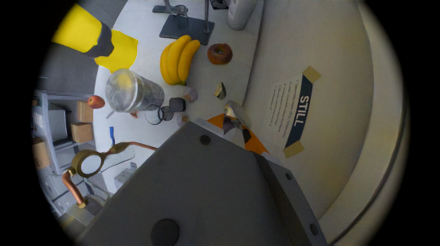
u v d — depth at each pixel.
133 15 0.167
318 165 0.070
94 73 0.700
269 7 0.224
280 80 0.166
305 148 0.093
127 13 0.156
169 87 0.268
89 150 0.084
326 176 0.058
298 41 0.113
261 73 0.255
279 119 0.153
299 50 0.114
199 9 0.219
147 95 0.182
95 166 0.090
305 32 0.094
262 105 0.223
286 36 0.145
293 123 0.120
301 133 0.103
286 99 0.143
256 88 0.274
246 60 0.294
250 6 0.155
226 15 0.241
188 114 0.297
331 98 0.067
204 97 0.296
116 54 0.152
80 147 0.803
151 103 0.212
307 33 0.091
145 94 0.173
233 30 0.261
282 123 0.144
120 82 0.129
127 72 0.129
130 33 0.188
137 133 0.273
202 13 0.226
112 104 0.133
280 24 0.164
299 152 0.099
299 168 0.093
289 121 0.129
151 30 0.207
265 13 0.260
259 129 0.215
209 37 0.246
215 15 0.236
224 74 0.292
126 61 0.195
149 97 0.191
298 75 0.118
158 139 0.293
